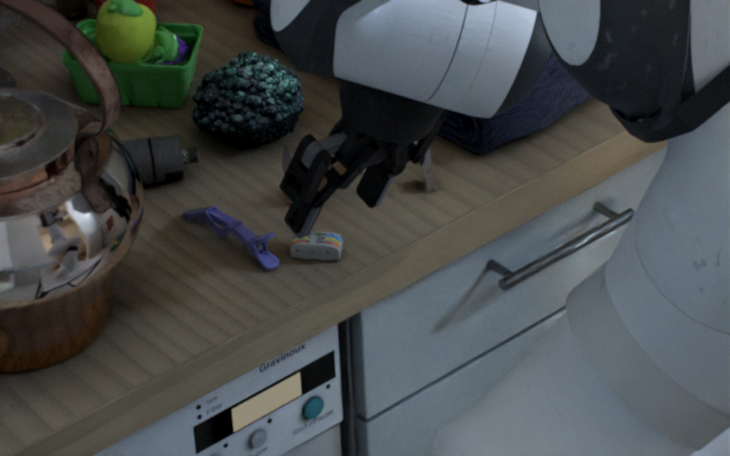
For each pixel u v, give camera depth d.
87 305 1.580
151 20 1.849
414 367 1.852
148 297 1.667
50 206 1.507
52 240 1.506
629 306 1.123
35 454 1.536
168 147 1.775
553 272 1.927
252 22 2.015
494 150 1.820
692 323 1.090
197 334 1.627
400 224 1.736
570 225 1.913
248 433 1.762
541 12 1.046
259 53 1.967
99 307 1.603
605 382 1.137
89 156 1.511
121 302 1.663
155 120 1.879
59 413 1.556
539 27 1.406
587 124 1.848
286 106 1.807
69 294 1.535
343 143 1.580
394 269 1.712
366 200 1.699
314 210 1.625
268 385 1.752
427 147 1.675
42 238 1.503
